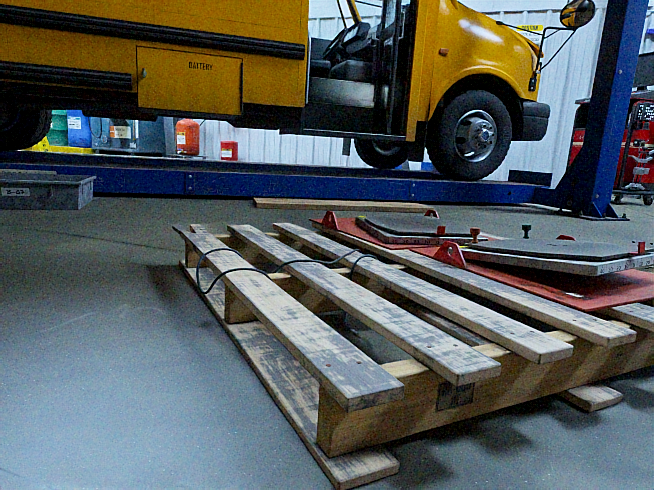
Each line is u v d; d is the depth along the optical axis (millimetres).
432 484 553
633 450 644
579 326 753
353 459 565
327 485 541
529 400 729
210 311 1074
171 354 847
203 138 8289
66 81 2751
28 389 704
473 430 668
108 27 2746
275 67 3107
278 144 7825
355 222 1660
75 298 1105
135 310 1052
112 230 1929
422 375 605
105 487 517
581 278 1044
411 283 941
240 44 2989
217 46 2961
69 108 3758
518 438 656
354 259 1119
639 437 676
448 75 3662
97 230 1910
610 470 599
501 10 6349
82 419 638
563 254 942
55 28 2678
